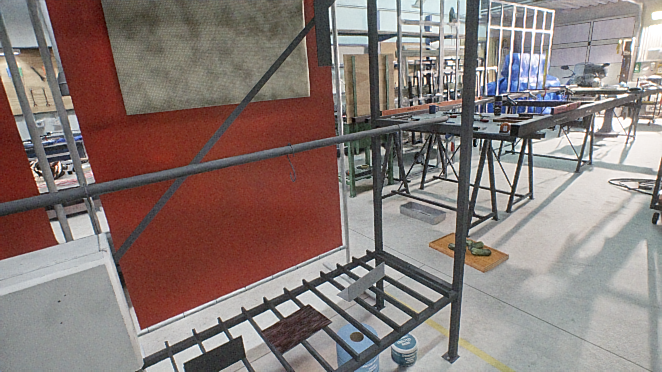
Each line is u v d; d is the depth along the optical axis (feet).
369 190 13.498
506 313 6.122
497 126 8.711
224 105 5.028
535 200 11.201
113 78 4.122
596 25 27.311
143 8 4.058
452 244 8.287
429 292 6.913
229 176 5.312
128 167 4.433
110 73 4.092
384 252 6.116
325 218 6.696
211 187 5.174
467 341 5.560
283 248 6.236
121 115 4.259
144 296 4.904
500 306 6.320
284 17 5.205
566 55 29.616
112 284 1.415
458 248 4.657
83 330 1.380
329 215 6.743
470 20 3.749
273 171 5.768
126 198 4.495
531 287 6.787
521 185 12.732
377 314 4.443
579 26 28.289
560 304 6.221
